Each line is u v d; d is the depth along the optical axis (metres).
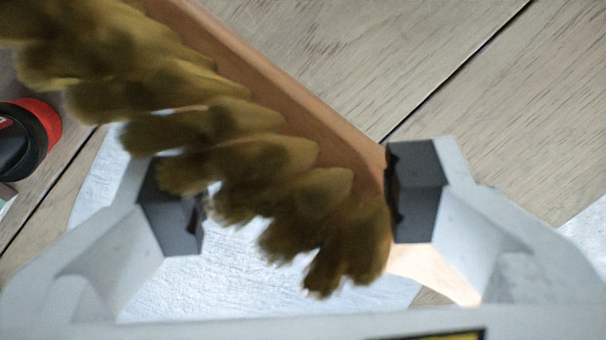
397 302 0.367
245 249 0.344
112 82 0.079
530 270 0.066
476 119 0.298
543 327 0.052
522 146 0.306
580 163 0.311
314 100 0.125
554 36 0.274
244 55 0.112
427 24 0.271
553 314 0.054
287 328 0.055
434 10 0.268
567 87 0.288
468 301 0.140
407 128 0.301
